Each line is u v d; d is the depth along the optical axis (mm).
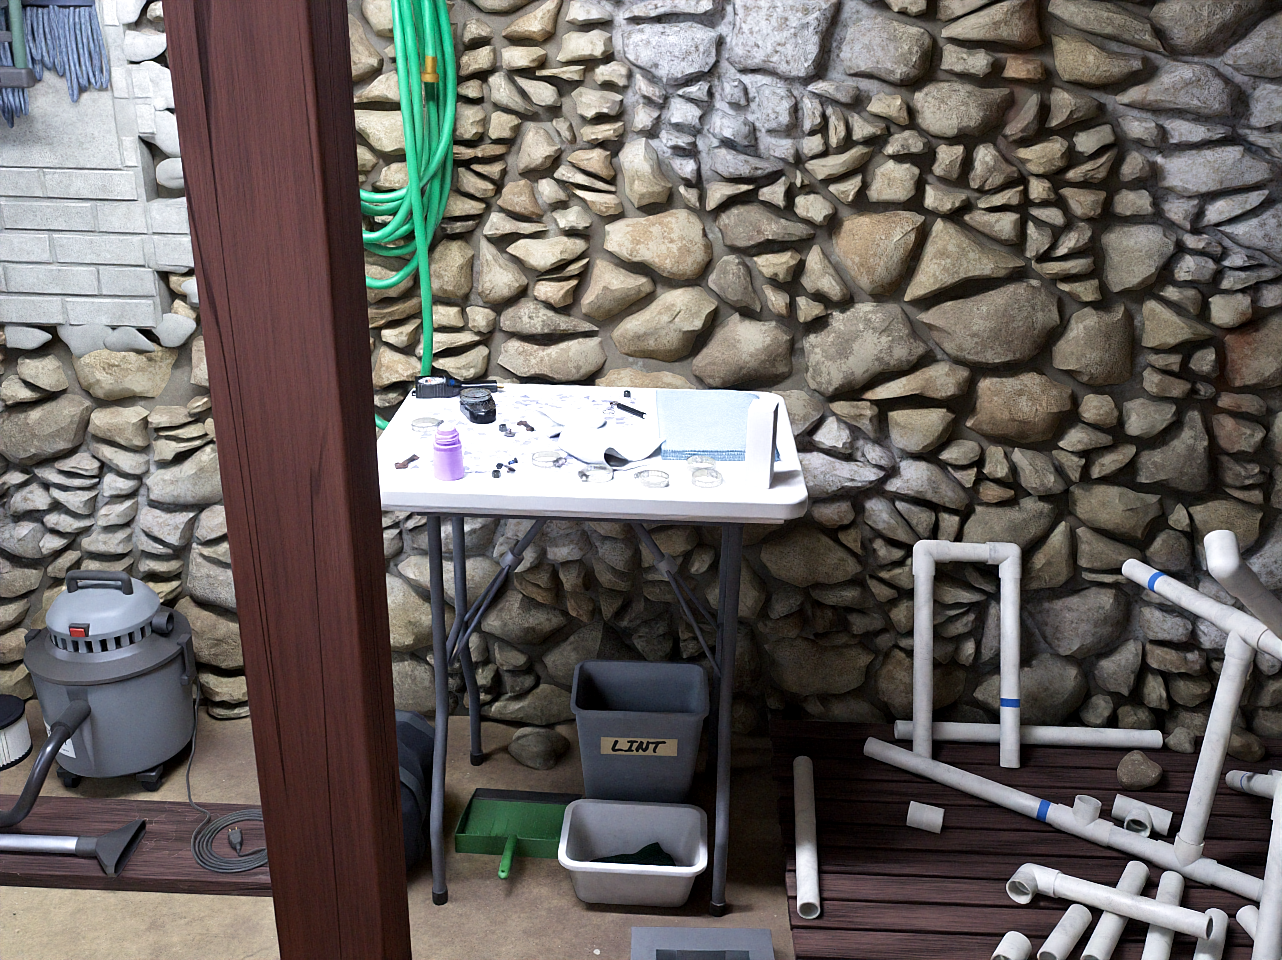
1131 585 2769
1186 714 2810
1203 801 2247
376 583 901
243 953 2186
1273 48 2317
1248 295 2530
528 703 2829
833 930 2151
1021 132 2395
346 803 912
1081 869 2317
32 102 2424
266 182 731
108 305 2585
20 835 2363
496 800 2605
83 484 2732
